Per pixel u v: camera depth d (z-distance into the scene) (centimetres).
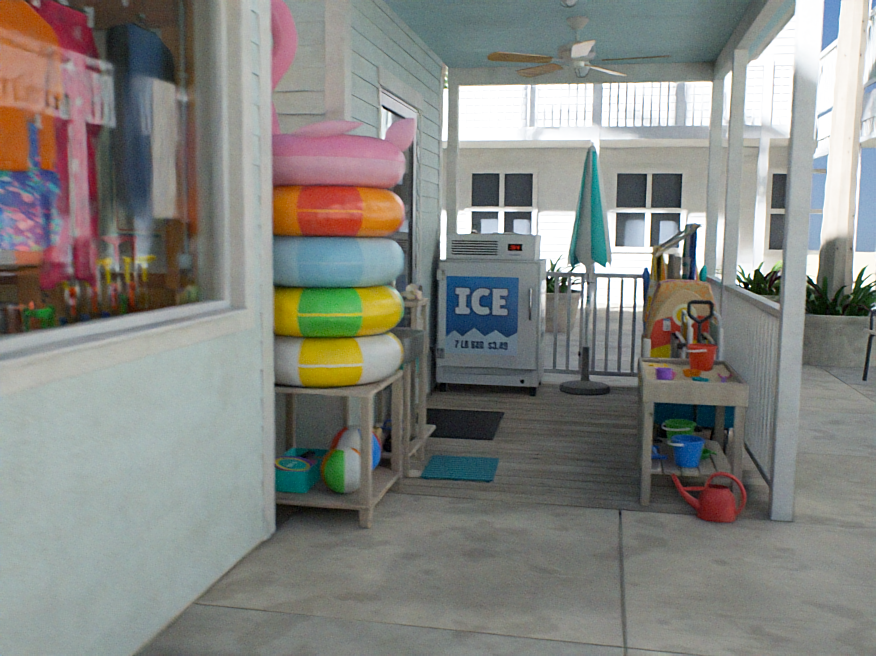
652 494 424.5
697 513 390.5
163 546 272.5
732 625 284.4
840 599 305.7
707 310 560.3
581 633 277.3
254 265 336.6
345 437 403.4
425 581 316.5
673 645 270.1
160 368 266.8
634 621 286.4
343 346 366.1
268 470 354.8
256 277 337.7
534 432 551.2
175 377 277.8
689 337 490.7
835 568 333.9
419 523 378.6
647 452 403.6
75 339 231.6
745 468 473.3
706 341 561.4
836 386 731.3
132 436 253.3
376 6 496.2
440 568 328.8
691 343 457.5
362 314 365.2
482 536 363.6
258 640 269.9
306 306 359.5
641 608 296.3
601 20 548.6
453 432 546.8
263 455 350.2
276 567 327.7
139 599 259.4
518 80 708.0
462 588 310.8
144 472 260.4
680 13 528.4
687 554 346.4
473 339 665.5
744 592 310.6
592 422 582.0
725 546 355.8
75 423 225.5
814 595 308.8
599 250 669.4
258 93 334.1
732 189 573.9
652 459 425.6
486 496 417.7
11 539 202.6
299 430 464.3
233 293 327.0
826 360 842.6
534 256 660.5
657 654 264.2
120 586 250.3
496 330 661.3
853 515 396.9
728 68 629.8
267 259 346.3
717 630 280.7
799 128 369.3
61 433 219.6
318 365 361.7
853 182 853.6
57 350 211.3
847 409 636.2
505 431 552.9
